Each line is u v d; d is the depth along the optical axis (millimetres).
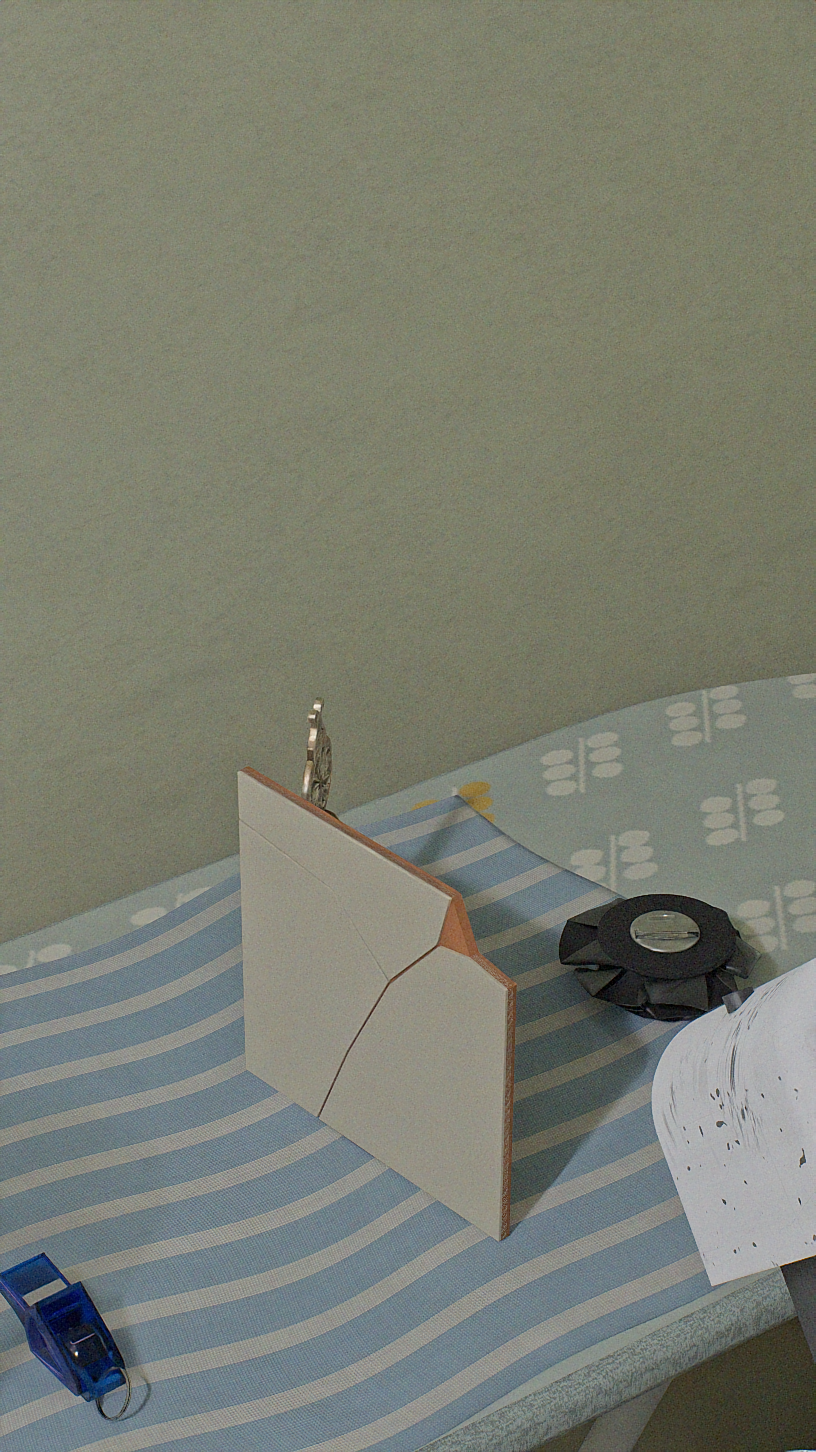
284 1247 1269
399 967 1249
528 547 1620
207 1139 1323
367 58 1424
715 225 1591
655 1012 1378
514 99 1482
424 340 1518
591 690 1694
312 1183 1301
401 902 1232
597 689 1697
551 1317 1236
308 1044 1317
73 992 1404
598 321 1576
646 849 1494
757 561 1722
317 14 1398
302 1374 1211
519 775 1545
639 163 1544
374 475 1539
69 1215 1285
